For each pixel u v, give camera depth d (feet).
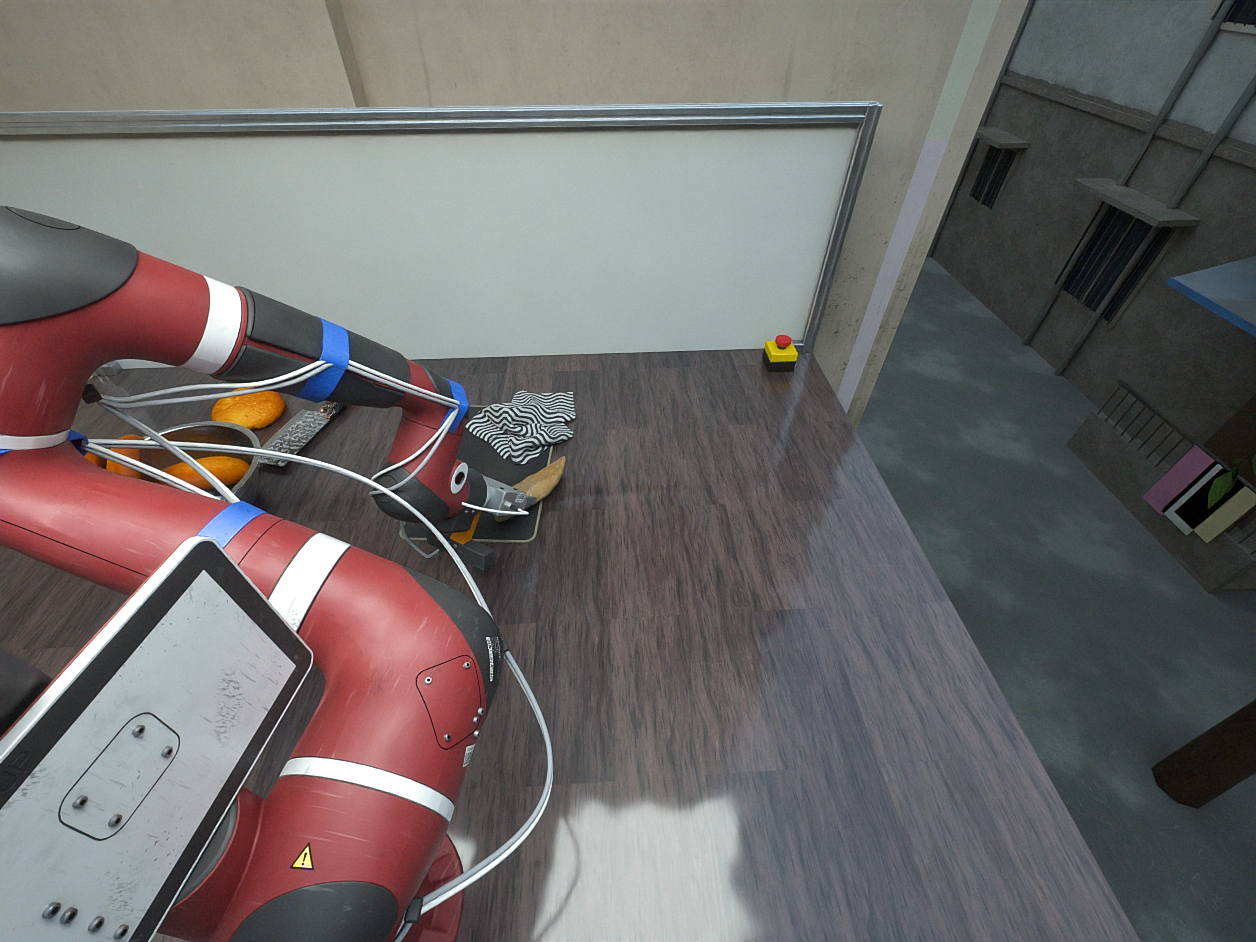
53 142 3.448
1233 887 12.086
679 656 2.771
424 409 2.280
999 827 2.238
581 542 3.294
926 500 20.413
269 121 3.372
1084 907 2.053
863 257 4.925
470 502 2.702
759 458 3.826
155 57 3.426
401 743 1.319
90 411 4.207
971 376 26.195
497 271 4.210
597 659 2.759
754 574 3.128
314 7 3.306
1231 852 12.549
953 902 2.063
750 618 2.926
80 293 1.309
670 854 2.172
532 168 3.713
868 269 5.010
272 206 3.788
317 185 3.711
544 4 3.559
